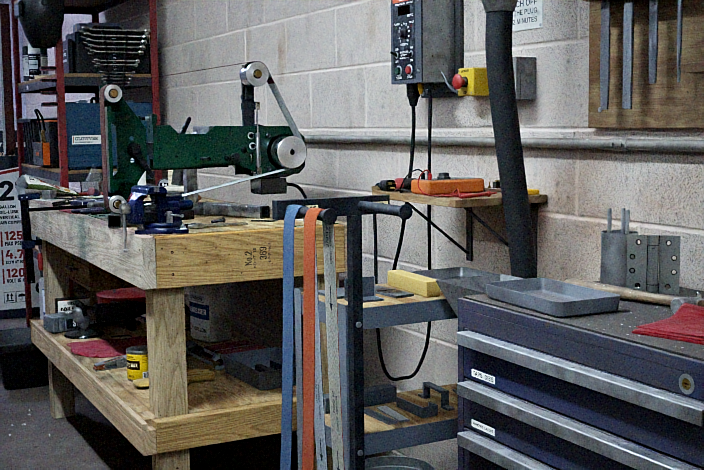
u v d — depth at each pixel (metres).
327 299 2.003
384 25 3.050
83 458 3.610
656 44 1.986
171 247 2.668
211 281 2.730
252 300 4.160
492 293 1.890
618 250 2.003
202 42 4.501
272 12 3.791
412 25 2.675
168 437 2.714
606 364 1.579
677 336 1.530
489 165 2.614
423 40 2.645
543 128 2.413
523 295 1.793
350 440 2.223
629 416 1.540
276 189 3.274
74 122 4.807
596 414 1.608
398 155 3.030
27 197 4.046
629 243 1.946
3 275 6.217
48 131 5.054
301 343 2.412
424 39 2.646
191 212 2.782
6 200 6.181
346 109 3.306
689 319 1.637
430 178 2.446
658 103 2.045
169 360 2.739
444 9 2.666
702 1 1.924
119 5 5.691
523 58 2.395
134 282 2.715
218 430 2.781
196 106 4.626
